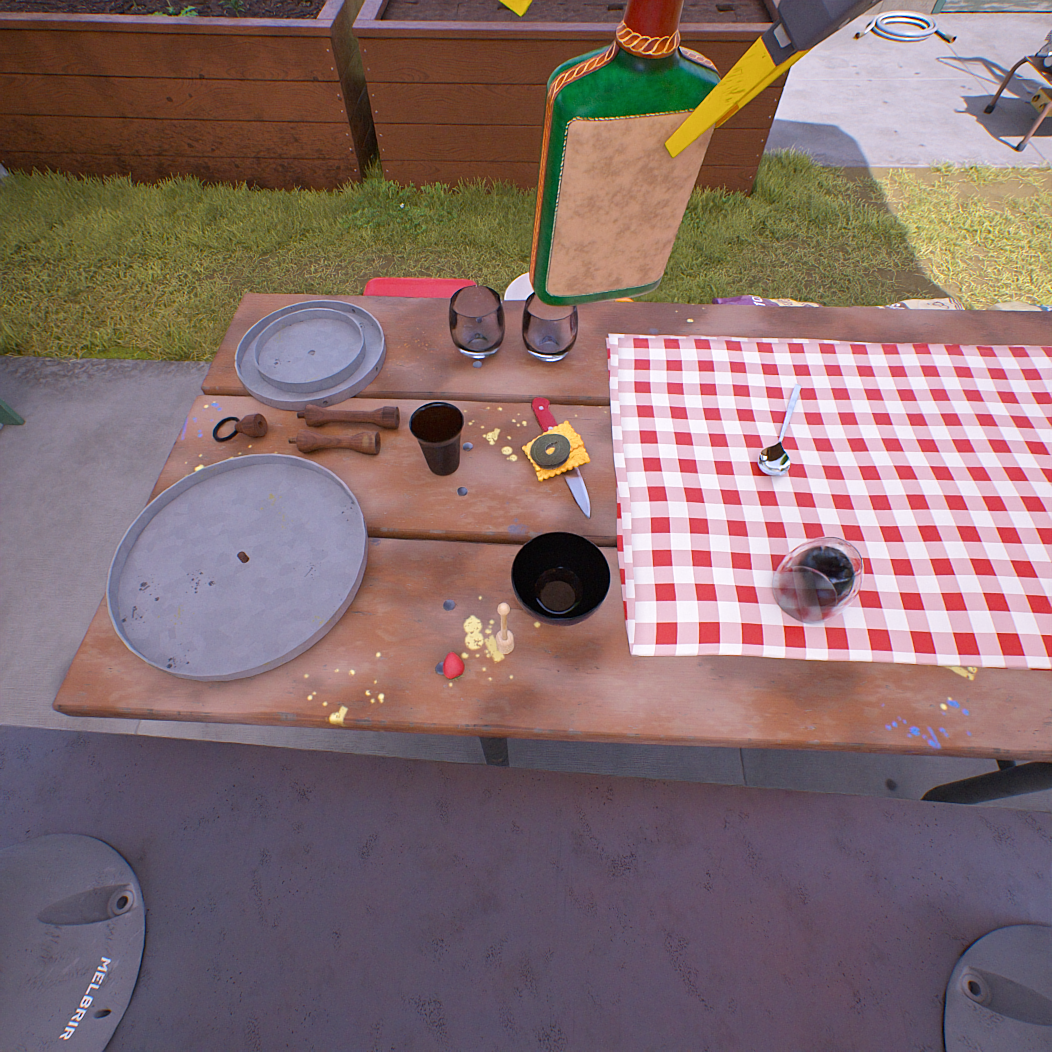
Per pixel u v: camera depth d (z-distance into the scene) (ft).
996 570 2.392
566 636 2.257
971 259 7.679
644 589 2.349
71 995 1.669
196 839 2.065
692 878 1.995
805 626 2.264
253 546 2.395
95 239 7.867
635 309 3.296
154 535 2.425
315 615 2.230
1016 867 2.012
